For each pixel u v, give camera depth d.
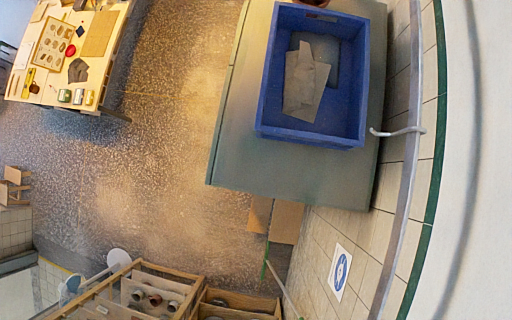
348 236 1.160
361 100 0.792
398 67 0.896
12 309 1.973
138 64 2.789
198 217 2.718
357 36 0.884
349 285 1.002
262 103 0.779
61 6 1.994
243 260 2.700
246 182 0.939
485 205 0.389
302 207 2.247
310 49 0.899
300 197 0.937
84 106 1.961
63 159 2.742
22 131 2.758
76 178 2.732
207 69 2.785
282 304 2.546
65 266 2.683
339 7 0.969
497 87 0.381
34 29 2.003
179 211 2.721
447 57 0.571
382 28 0.966
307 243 2.030
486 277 0.334
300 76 0.915
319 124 0.934
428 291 0.499
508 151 0.344
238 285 2.687
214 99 2.770
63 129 2.758
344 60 0.944
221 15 2.814
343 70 0.943
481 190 0.409
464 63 0.496
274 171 0.941
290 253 2.704
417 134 0.424
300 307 1.744
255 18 0.966
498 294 0.289
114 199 2.723
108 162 2.741
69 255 2.690
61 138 2.753
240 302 2.581
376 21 0.967
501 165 0.360
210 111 2.765
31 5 2.853
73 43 1.989
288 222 2.242
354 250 1.051
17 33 2.831
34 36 1.999
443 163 0.562
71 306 1.361
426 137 0.660
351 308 0.908
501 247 0.319
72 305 1.378
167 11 2.819
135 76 2.783
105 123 2.760
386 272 0.431
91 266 2.687
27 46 1.976
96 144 2.750
